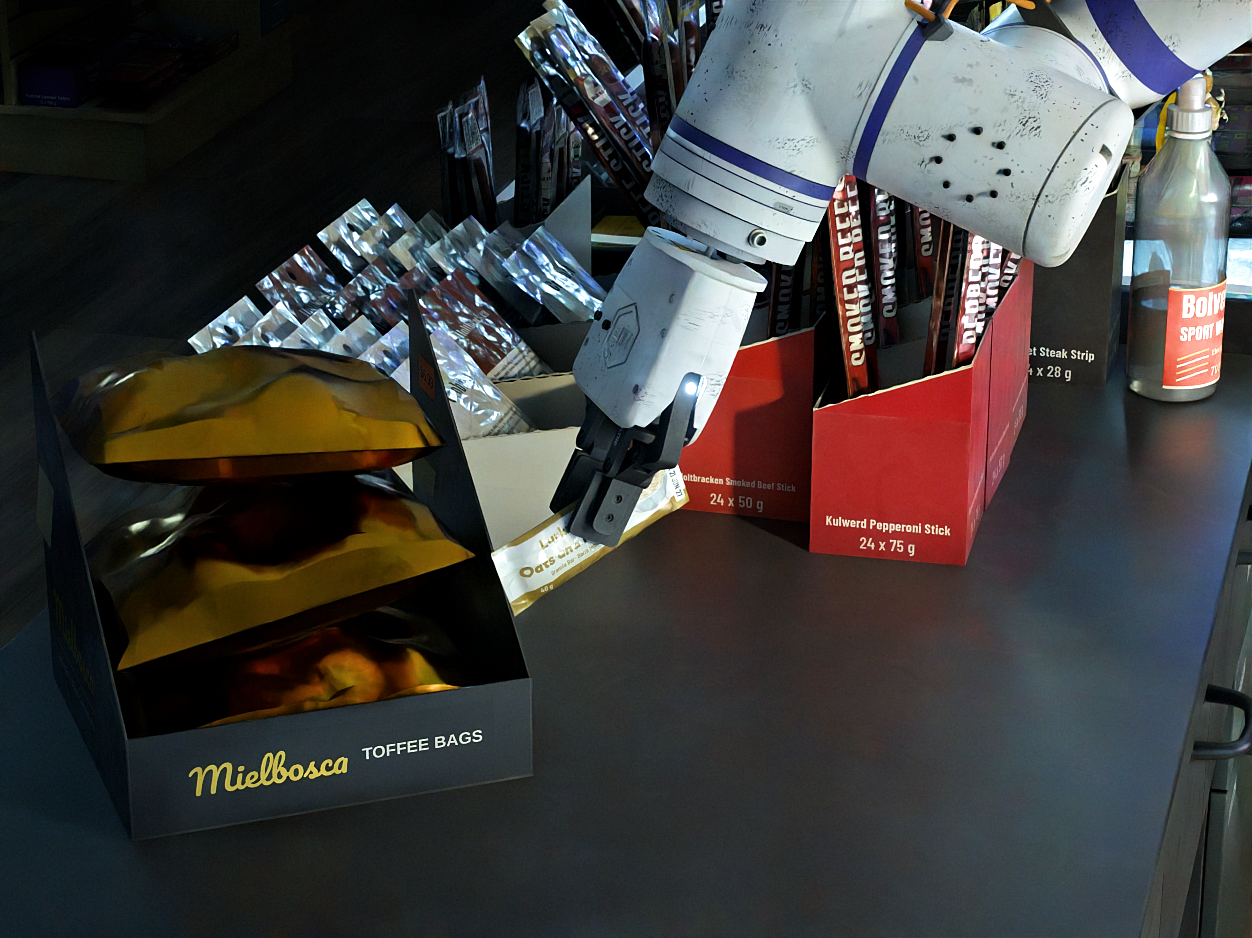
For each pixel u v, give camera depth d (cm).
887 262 229.9
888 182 175.1
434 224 257.2
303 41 765.4
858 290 224.0
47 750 195.7
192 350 555.1
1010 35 178.5
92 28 661.2
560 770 193.2
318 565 187.3
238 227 623.3
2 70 648.2
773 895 178.7
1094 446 244.4
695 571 221.7
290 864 182.1
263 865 182.0
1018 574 221.2
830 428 221.2
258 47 696.1
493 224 262.0
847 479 222.3
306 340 230.6
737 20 174.9
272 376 189.4
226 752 184.7
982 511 231.2
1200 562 223.2
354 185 650.5
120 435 184.7
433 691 192.6
